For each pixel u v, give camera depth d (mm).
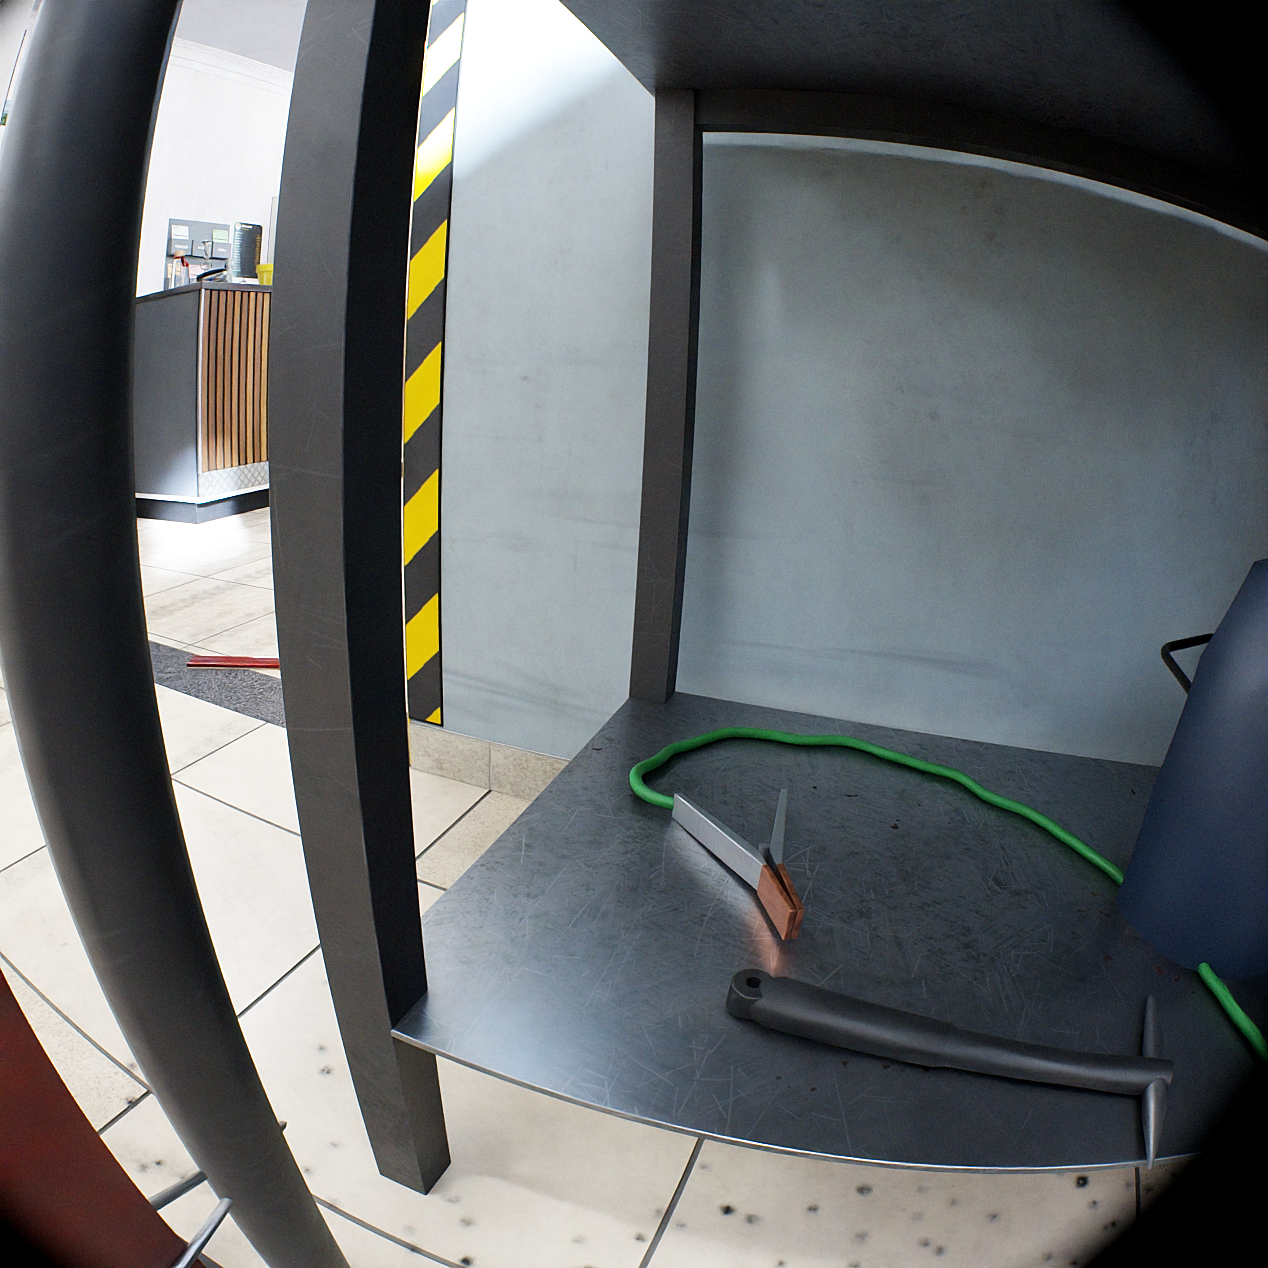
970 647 743
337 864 339
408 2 240
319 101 244
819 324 723
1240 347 520
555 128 765
